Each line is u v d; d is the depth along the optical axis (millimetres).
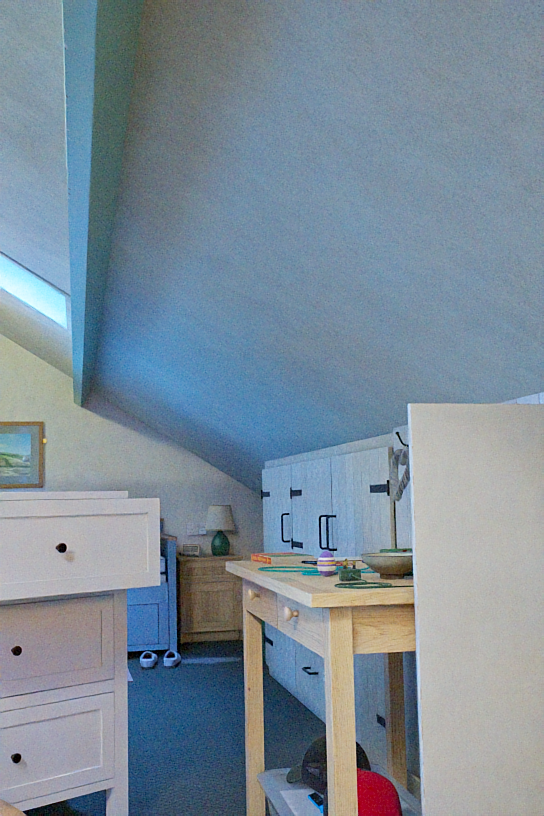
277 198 1872
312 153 1621
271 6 1299
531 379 2003
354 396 2903
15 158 2586
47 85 1991
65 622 2608
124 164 2168
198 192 2074
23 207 3018
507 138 1277
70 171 1960
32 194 2822
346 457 3475
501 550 1860
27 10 1721
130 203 2398
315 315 2401
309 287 2237
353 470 3387
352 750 1812
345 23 1243
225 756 3392
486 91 1211
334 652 1824
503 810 1808
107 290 3439
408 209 1615
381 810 2097
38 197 2816
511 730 1828
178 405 4990
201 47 1502
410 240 1718
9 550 2261
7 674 2477
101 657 2674
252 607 2627
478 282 1722
